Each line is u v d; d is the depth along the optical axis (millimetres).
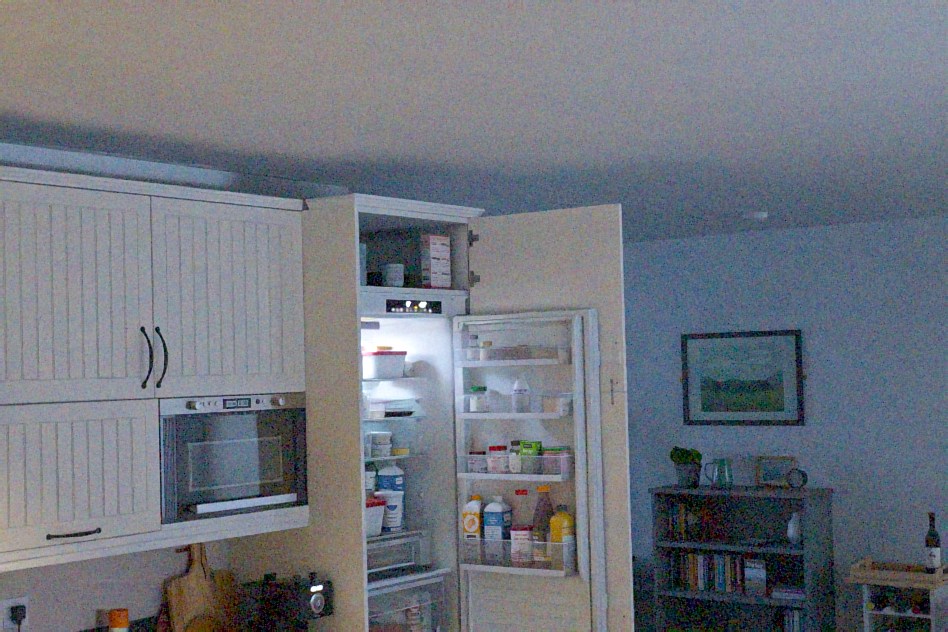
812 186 5606
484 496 4750
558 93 3555
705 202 6064
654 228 7166
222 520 4187
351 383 4375
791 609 7112
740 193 5774
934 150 4716
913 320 6975
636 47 3063
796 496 6981
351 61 3125
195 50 2980
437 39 2939
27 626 4072
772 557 7396
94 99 3473
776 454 7412
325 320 4444
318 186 5120
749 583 7229
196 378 4128
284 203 4437
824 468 7250
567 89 3507
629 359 7958
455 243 4891
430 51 3048
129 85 3318
